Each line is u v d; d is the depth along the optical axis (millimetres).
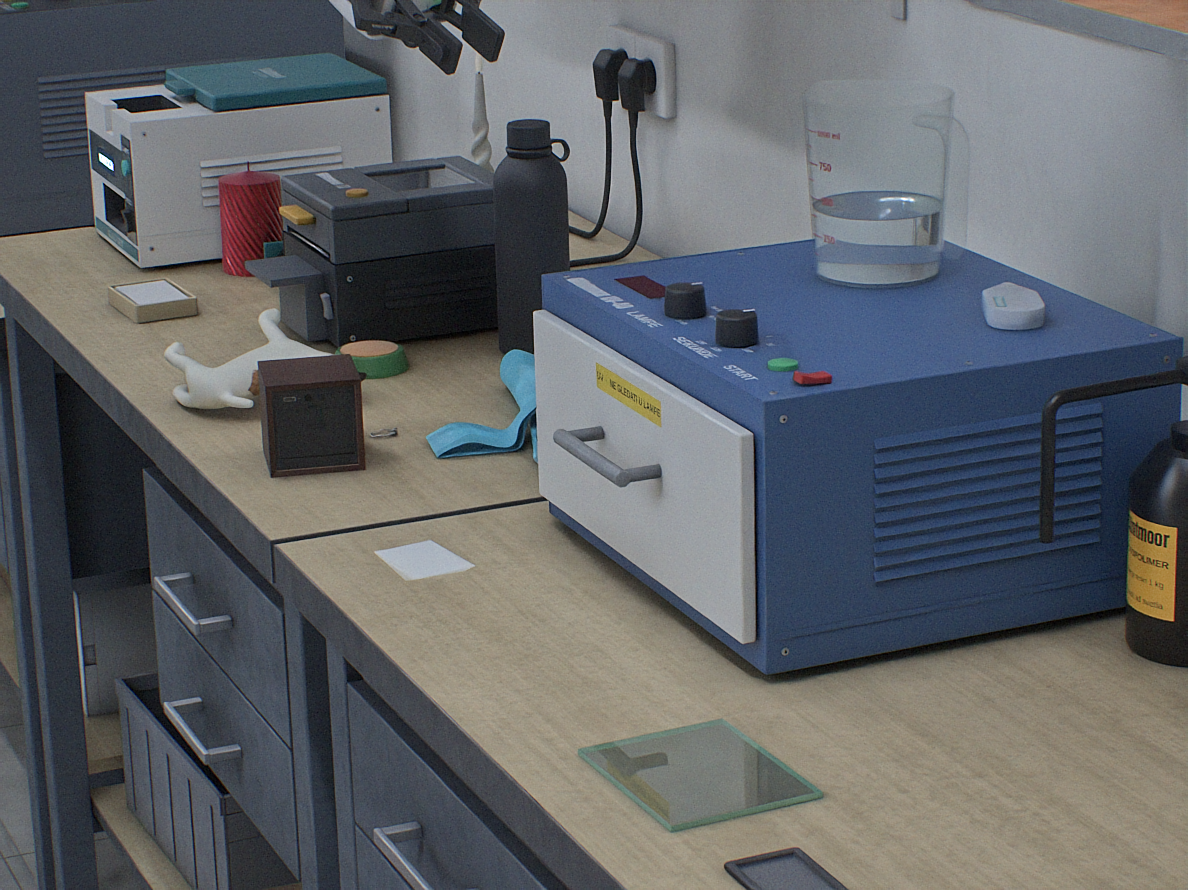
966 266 2384
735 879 1809
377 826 2369
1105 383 2062
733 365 2128
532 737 2027
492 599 2286
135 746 3549
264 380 2582
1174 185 2377
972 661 2137
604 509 2303
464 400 2799
